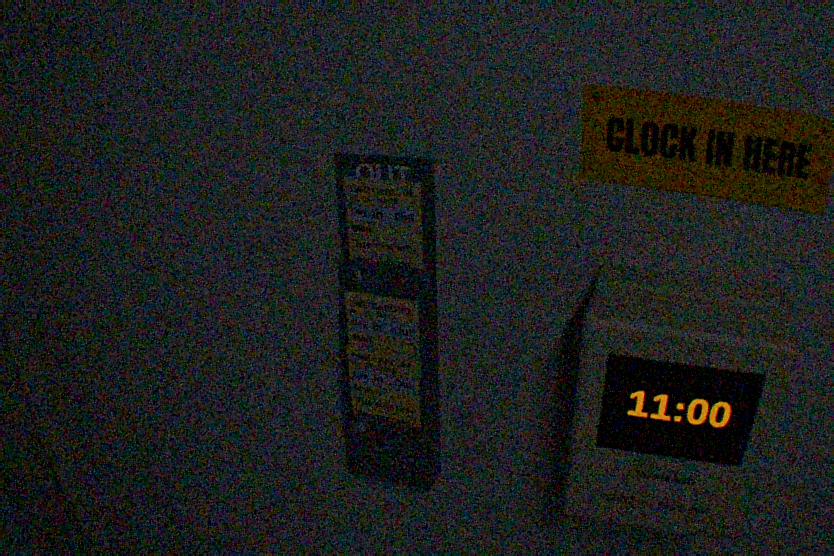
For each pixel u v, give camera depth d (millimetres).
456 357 764
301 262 789
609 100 588
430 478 805
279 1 666
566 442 758
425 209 701
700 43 539
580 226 651
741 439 543
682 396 548
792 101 526
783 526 696
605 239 647
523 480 803
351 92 681
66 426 1167
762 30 512
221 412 954
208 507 1077
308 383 864
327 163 724
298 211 762
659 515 608
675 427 562
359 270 750
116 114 807
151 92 773
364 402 795
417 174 689
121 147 825
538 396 746
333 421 875
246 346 879
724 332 521
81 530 1232
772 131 541
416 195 693
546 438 765
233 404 936
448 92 645
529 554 852
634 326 544
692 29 537
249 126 741
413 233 712
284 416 906
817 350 604
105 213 885
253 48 699
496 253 696
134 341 968
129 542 1267
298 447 922
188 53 731
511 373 747
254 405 920
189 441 1016
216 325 884
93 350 1023
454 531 882
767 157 552
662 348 540
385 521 922
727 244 602
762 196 568
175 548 1192
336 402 859
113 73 783
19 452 1061
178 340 927
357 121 692
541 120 623
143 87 774
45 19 792
